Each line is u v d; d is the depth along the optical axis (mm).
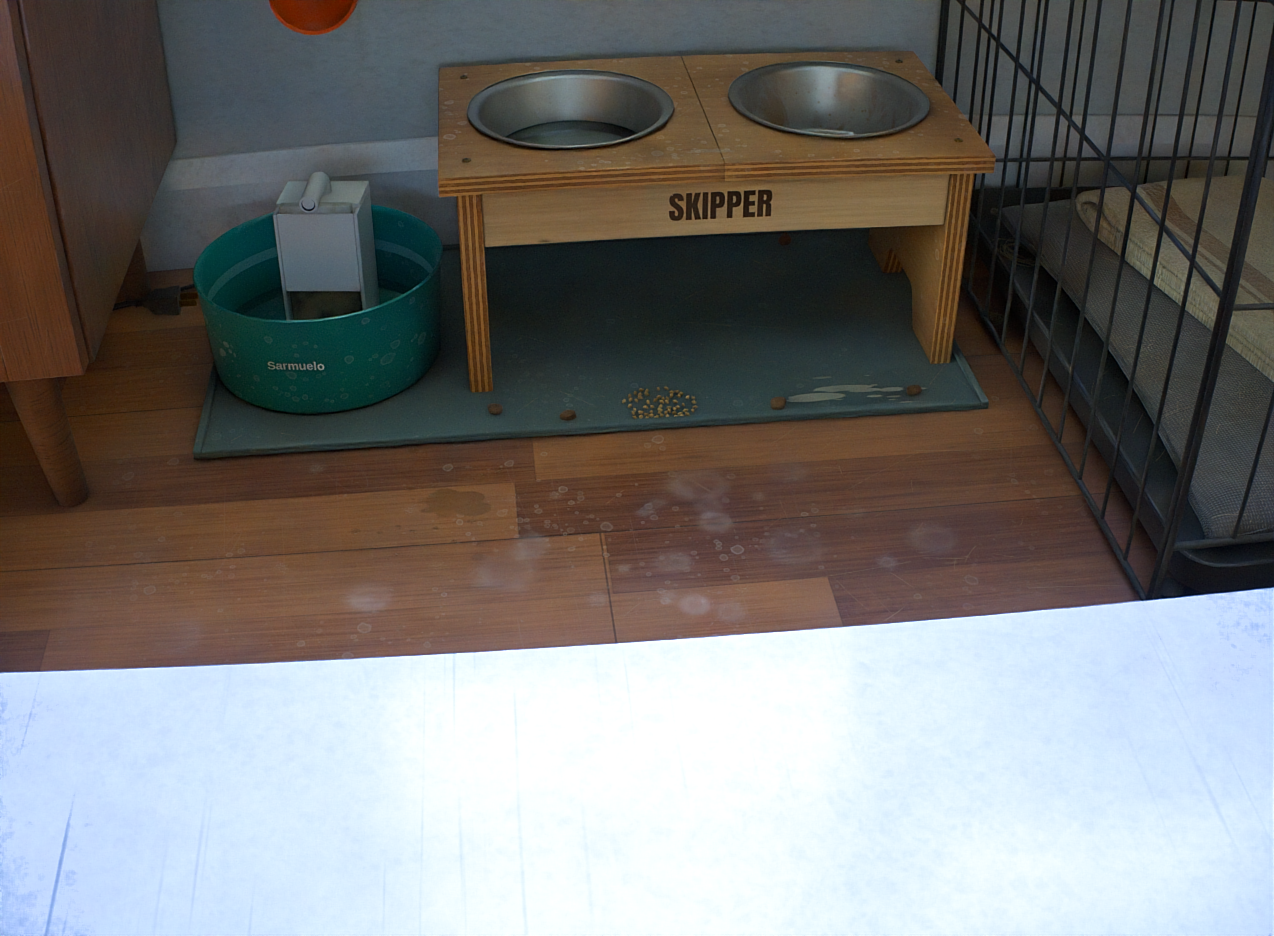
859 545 1014
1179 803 525
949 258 1139
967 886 498
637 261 1334
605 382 1171
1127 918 483
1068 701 571
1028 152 1100
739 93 1169
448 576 988
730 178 1068
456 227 1355
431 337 1165
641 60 1230
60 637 933
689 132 1105
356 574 989
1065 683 579
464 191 1048
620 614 957
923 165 1079
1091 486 1067
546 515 1041
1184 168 1401
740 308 1266
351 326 1087
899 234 1254
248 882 498
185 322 1262
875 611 959
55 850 505
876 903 493
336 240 1149
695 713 568
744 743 555
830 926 485
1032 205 1321
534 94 1195
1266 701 567
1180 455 1026
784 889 499
